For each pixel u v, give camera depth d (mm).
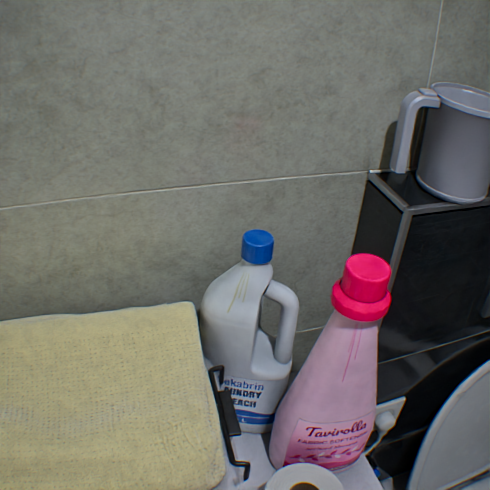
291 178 717
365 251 786
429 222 691
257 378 708
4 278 658
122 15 526
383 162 752
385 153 744
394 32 637
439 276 765
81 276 697
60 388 557
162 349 621
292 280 825
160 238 704
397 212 689
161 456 491
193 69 588
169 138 628
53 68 533
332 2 590
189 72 589
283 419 675
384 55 652
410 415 998
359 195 772
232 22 570
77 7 504
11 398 533
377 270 552
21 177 591
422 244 710
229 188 695
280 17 583
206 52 581
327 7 592
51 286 690
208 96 613
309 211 759
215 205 703
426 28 646
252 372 702
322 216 772
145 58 563
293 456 685
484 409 1013
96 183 629
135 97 585
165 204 678
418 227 689
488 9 655
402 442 1066
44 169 596
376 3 606
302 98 653
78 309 726
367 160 740
